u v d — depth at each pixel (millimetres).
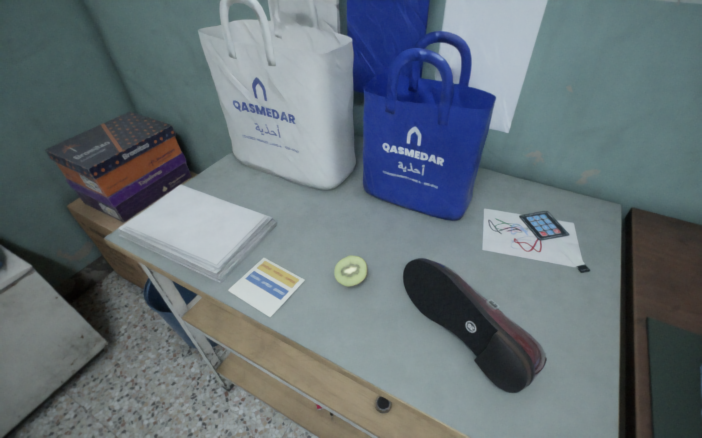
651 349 519
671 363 504
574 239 690
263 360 831
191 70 1184
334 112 700
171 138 1341
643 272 628
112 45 1312
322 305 589
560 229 709
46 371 1143
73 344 1193
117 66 1379
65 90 1273
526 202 774
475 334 500
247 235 676
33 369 1105
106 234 1317
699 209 703
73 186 1291
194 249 649
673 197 712
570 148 751
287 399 1064
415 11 688
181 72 1215
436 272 530
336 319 569
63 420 1191
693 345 523
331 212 760
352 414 742
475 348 505
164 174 1364
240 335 879
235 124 810
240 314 584
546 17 635
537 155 794
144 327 1444
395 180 733
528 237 696
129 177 1247
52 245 1400
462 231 711
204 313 928
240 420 1182
